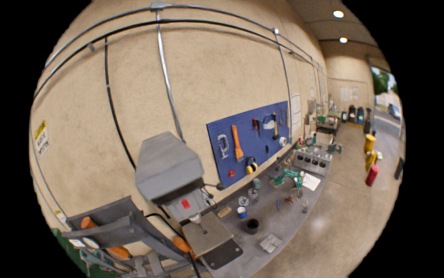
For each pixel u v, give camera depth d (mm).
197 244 441
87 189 432
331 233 751
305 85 1778
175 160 280
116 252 274
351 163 1681
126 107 546
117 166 572
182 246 530
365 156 1476
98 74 373
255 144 1157
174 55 610
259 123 1074
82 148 404
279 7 1036
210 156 934
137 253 691
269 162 1435
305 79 1760
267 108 1151
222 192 1099
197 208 374
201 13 570
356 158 1686
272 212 879
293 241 1014
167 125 711
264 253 540
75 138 359
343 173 1613
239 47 841
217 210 1062
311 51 2064
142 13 346
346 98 3500
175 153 321
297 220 699
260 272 743
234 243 665
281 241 541
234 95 928
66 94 237
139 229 340
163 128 701
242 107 998
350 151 2052
